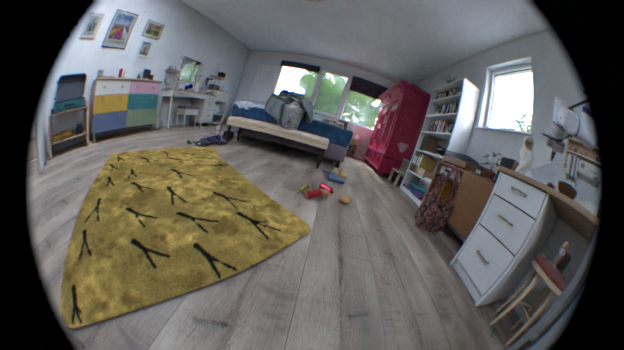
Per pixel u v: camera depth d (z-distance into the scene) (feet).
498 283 1.218
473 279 1.814
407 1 2.831
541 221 0.752
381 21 4.926
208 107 9.498
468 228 2.934
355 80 12.513
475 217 2.788
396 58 8.082
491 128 3.275
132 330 0.391
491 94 3.227
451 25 2.779
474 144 4.273
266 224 2.516
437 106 6.518
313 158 8.695
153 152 3.490
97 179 1.359
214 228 2.019
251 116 7.551
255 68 13.046
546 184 0.722
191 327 0.796
